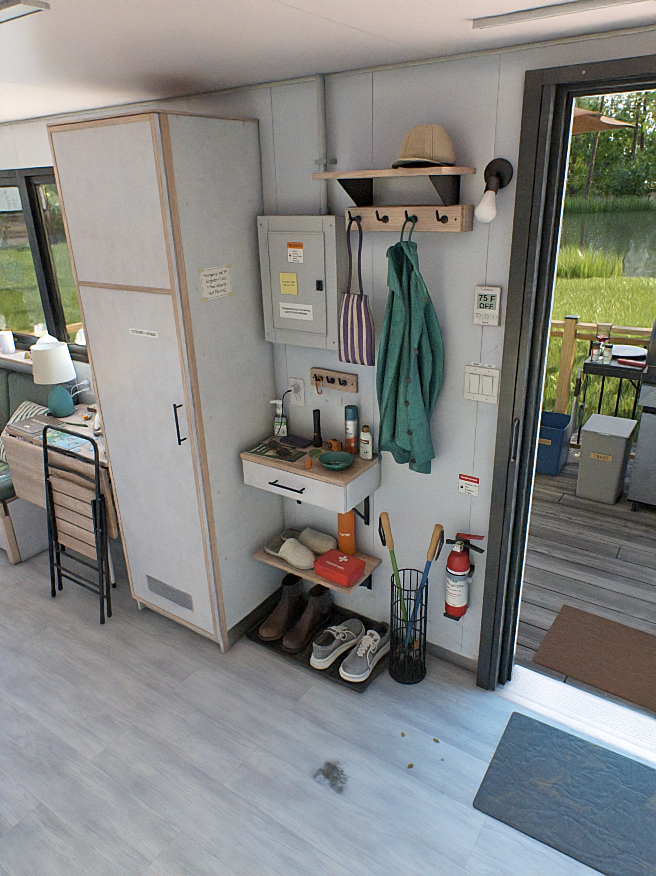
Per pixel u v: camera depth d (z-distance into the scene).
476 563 2.258
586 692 2.324
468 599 2.334
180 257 1.979
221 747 2.143
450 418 2.119
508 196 1.771
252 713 2.278
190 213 1.983
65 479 2.802
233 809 1.928
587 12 1.327
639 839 1.798
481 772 2.022
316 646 2.448
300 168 2.128
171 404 2.199
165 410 2.230
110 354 2.306
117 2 1.153
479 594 2.297
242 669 2.489
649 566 3.063
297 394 2.470
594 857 1.754
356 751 2.112
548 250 1.755
